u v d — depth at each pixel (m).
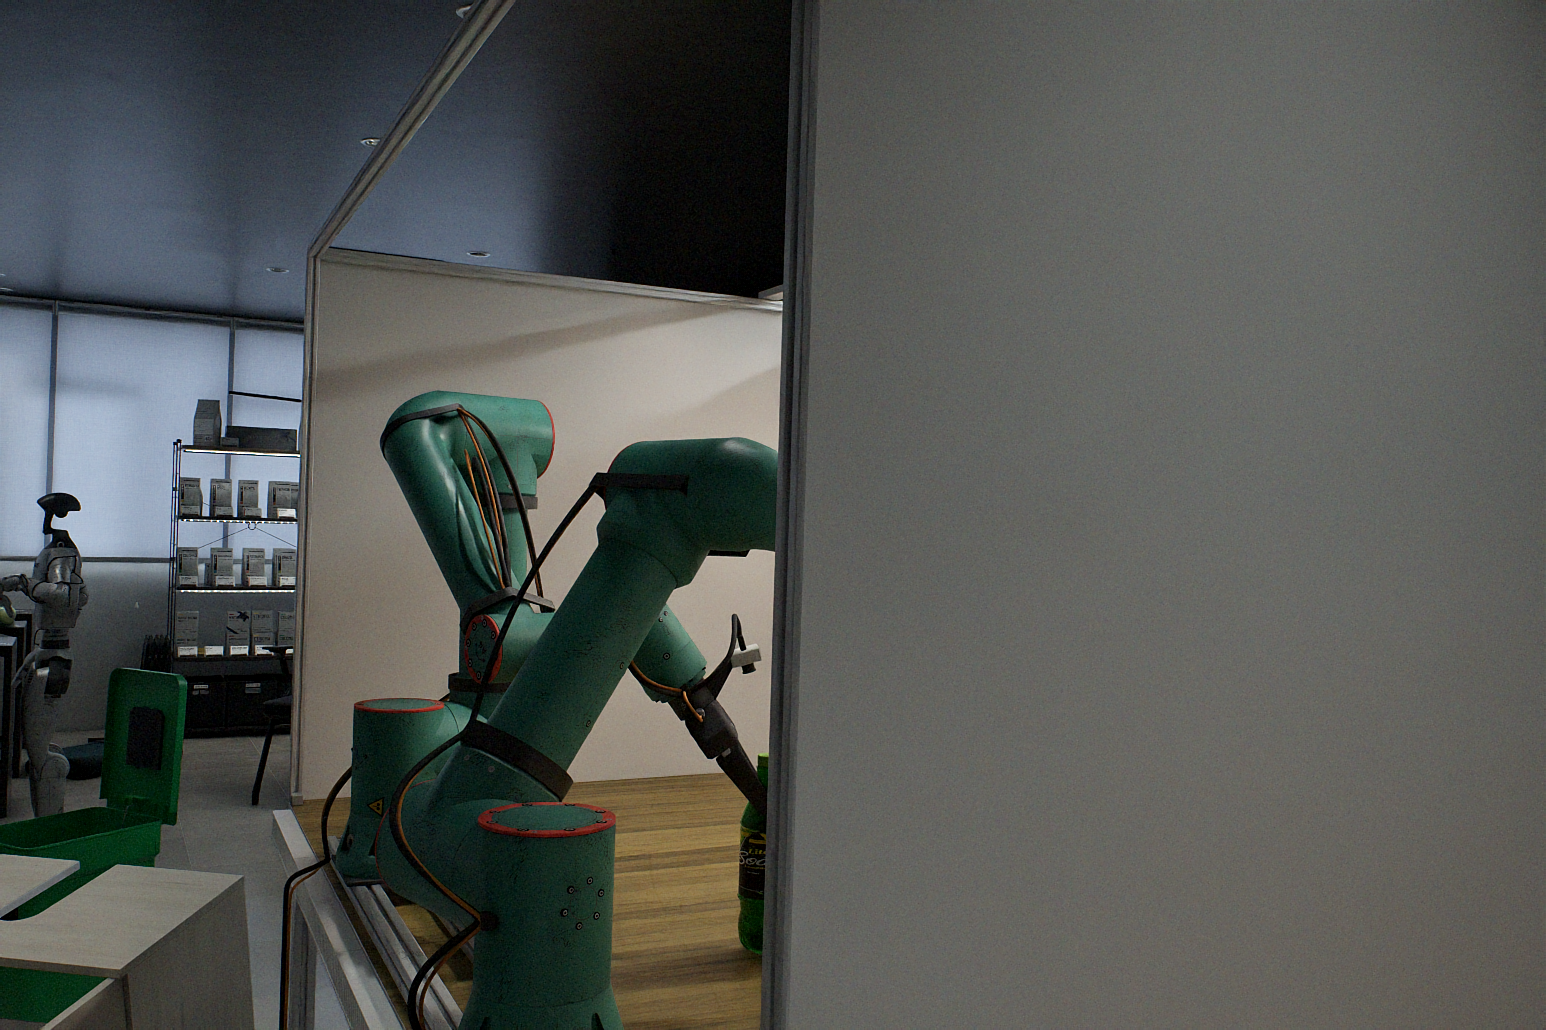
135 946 2.076
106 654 7.247
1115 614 0.615
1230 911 0.649
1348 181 0.683
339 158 4.024
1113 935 0.616
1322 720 0.678
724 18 2.806
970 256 0.576
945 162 0.569
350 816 1.670
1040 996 0.596
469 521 1.567
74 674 7.174
